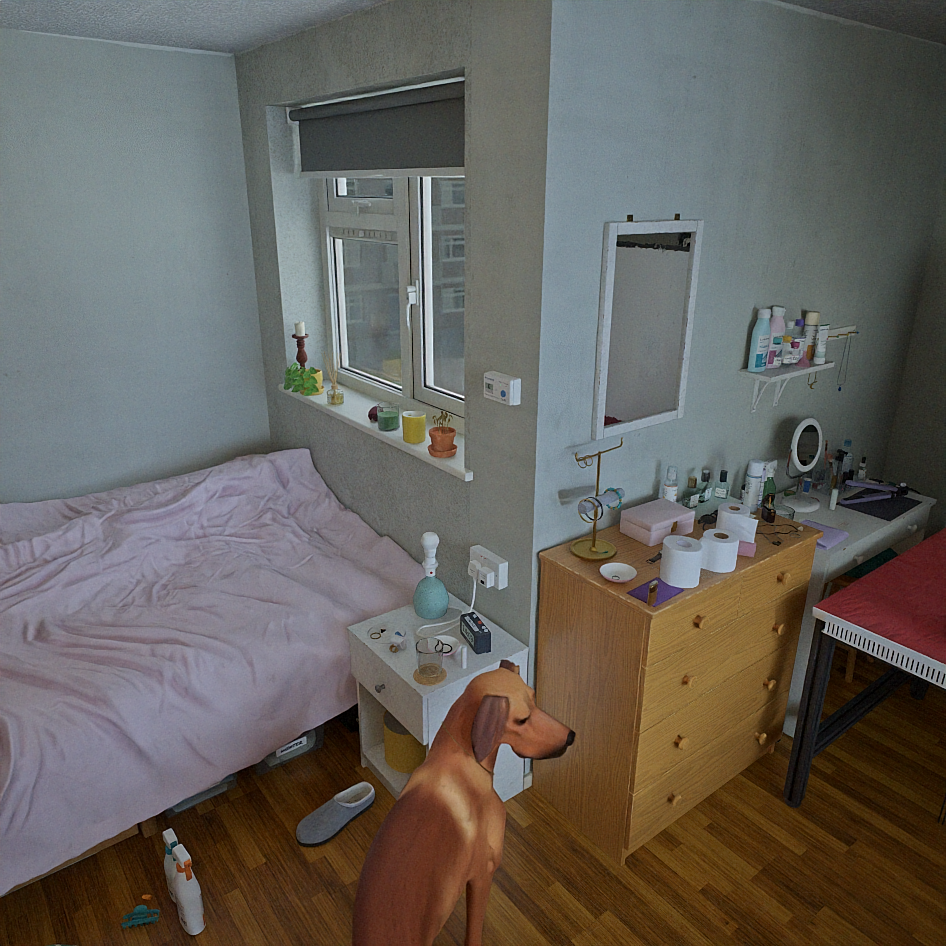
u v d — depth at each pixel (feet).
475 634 7.204
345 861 7.179
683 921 6.611
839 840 7.446
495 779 7.688
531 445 6.796
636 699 6.478
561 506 7.182
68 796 6.496
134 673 6.962
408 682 6.861
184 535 9.355
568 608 6.956
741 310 8.078
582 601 6.777
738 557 7.018
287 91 9.064
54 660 7.180
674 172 6.839
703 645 6.796
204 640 7.429
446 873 4.906
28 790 6.262
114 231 9.753
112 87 9.294
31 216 9.158
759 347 8.121
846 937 6.479
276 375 11.179
